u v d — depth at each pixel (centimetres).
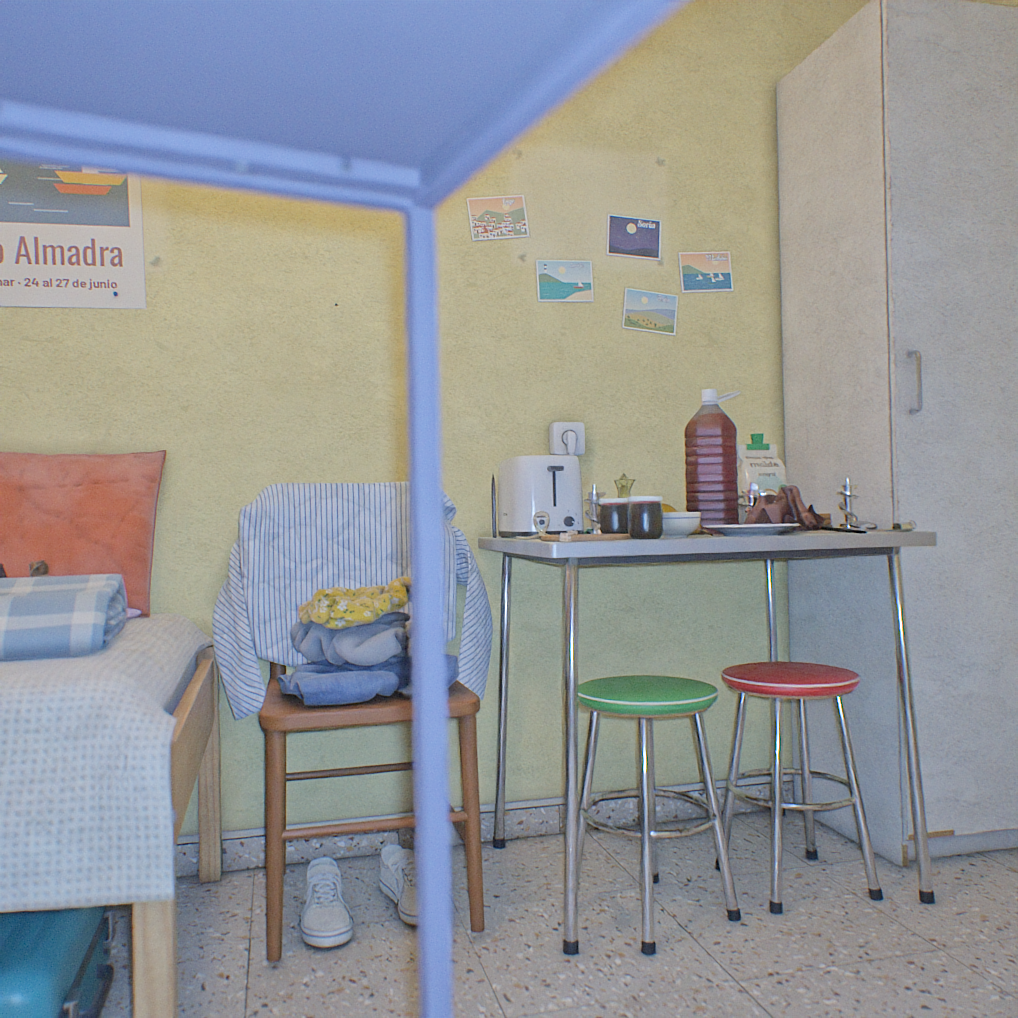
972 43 204.7
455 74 52.9
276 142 61.9
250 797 207.9
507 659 215.0
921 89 201.2
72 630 130.3
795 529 194.7
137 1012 110.4
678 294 236.0
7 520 180.3
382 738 215.4
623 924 174.4
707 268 237.9
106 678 116.7
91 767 110.2
